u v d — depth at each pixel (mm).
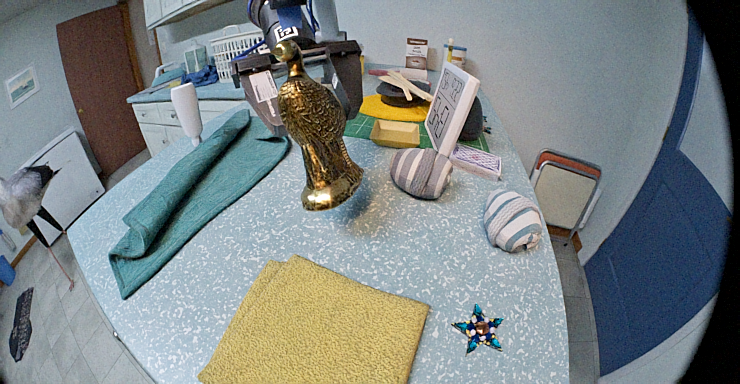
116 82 1838
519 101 962
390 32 1039
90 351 590
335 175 214
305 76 188
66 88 1275
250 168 359
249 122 520
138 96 1177
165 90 1109
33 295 632
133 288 180
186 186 302
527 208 195
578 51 646
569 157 948
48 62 915
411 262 226
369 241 251
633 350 286
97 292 168
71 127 1217
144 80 2326
